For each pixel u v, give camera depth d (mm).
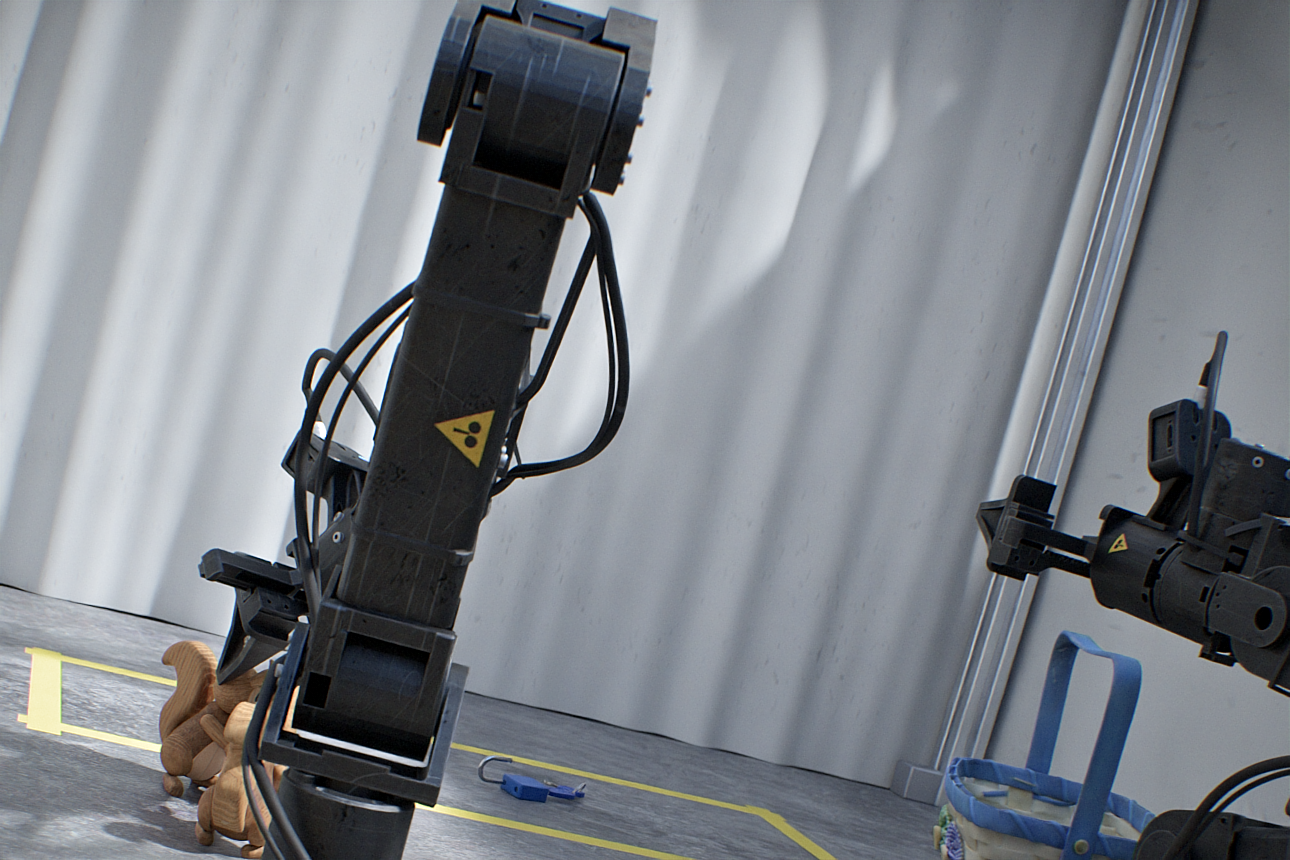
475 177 717
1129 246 1874
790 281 1845
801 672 1922
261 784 783
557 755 1610
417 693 796
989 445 1937
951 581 1961
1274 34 1720
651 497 1846
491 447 762
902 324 1876
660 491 1847
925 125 1836
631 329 1806
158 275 1660
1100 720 1795
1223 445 986
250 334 1696
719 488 1875
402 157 1698
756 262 1819
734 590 1883
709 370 1830
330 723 803
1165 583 1011
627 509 1844
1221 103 1804
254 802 779
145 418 1689
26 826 939
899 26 1804
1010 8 1843
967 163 1868
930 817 1866
